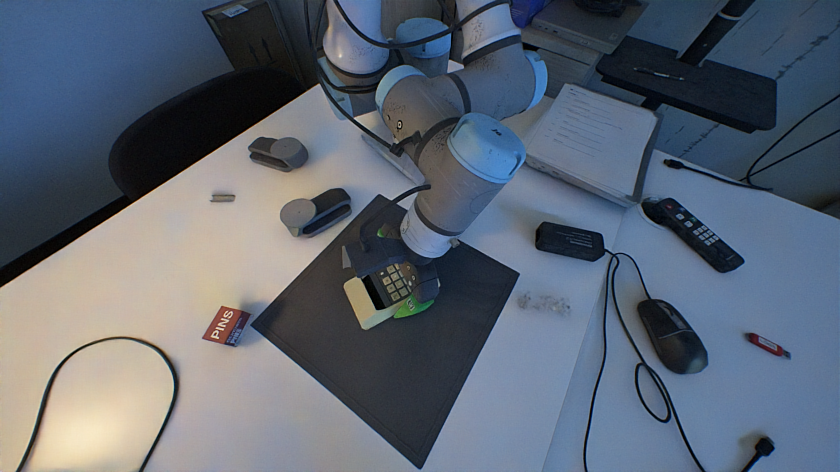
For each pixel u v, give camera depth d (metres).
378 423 0.331
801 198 1.058
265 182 0.521
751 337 0.412
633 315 0.429
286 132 0.595
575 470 0.329
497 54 0.252
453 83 0.243
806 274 0.476
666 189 0.568
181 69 1.265
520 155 0.194
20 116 0.972
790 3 0.791
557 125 0.569
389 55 0.388
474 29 0.255
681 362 0.372
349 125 0.614
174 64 1.236
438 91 0.238
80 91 1.054
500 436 0.329
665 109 1.112
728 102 0.704
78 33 0.981
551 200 0.521
